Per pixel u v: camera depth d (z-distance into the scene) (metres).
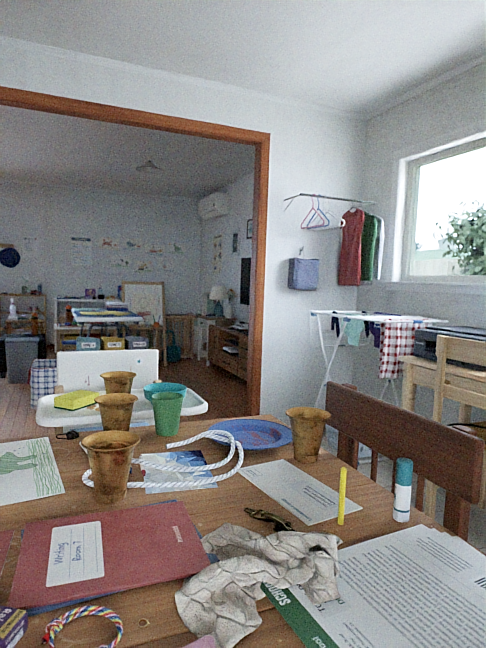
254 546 0.590
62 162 5.296
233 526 0.673
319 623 0.481
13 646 0.442
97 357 1.545
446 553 0.615
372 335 3.465
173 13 2.242
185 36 2.451
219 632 0.467
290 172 3.308
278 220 3.311
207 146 4.462
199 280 7.584
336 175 3.459
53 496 0.748
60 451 0.940
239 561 0.531
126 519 0.668
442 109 2.827
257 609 0.507
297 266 3.280
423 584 0.549
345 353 3.663
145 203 7.114
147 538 0.621
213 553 0.599
